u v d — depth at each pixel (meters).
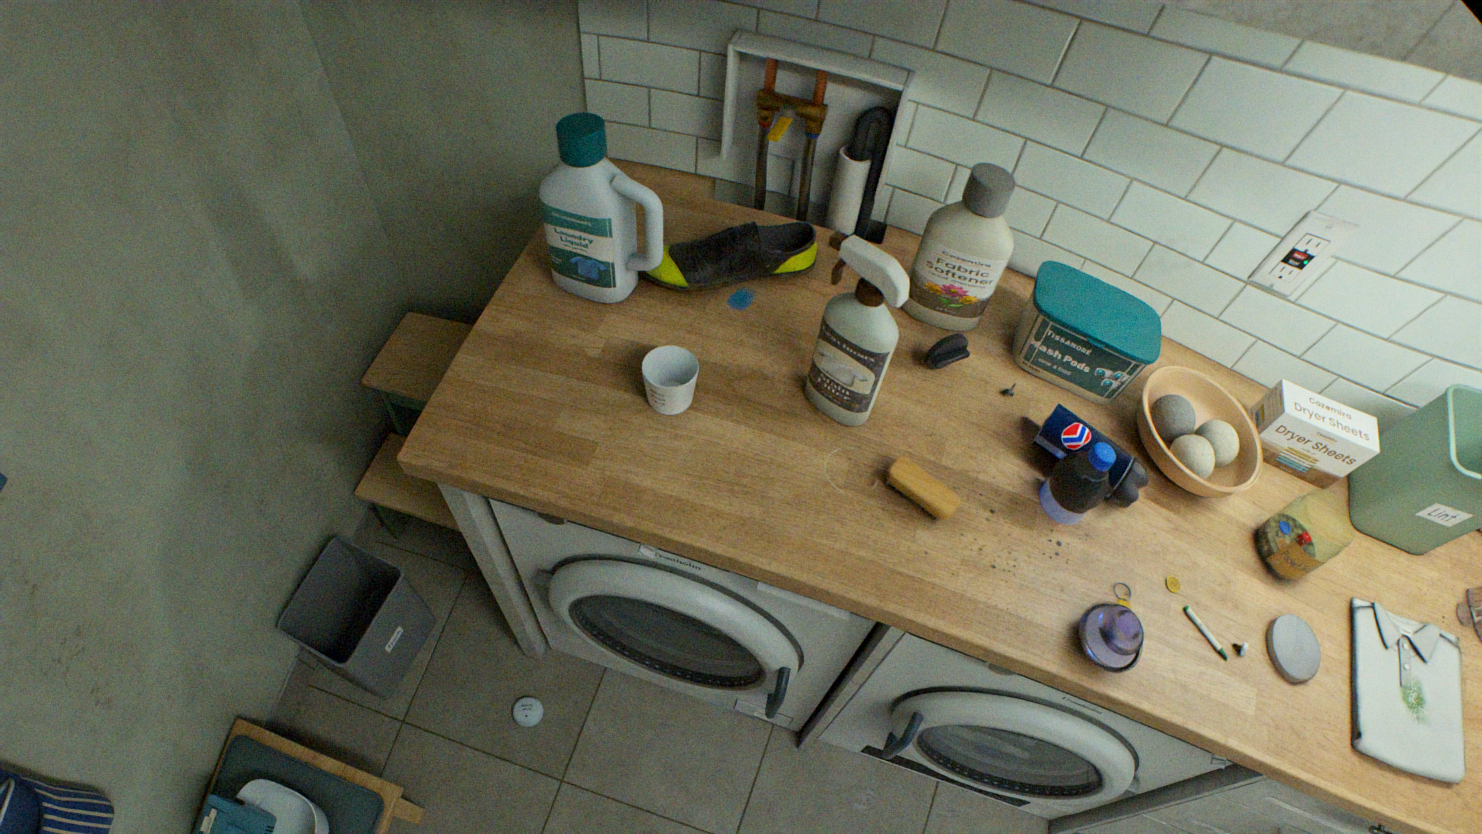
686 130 0.987
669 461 0.932
